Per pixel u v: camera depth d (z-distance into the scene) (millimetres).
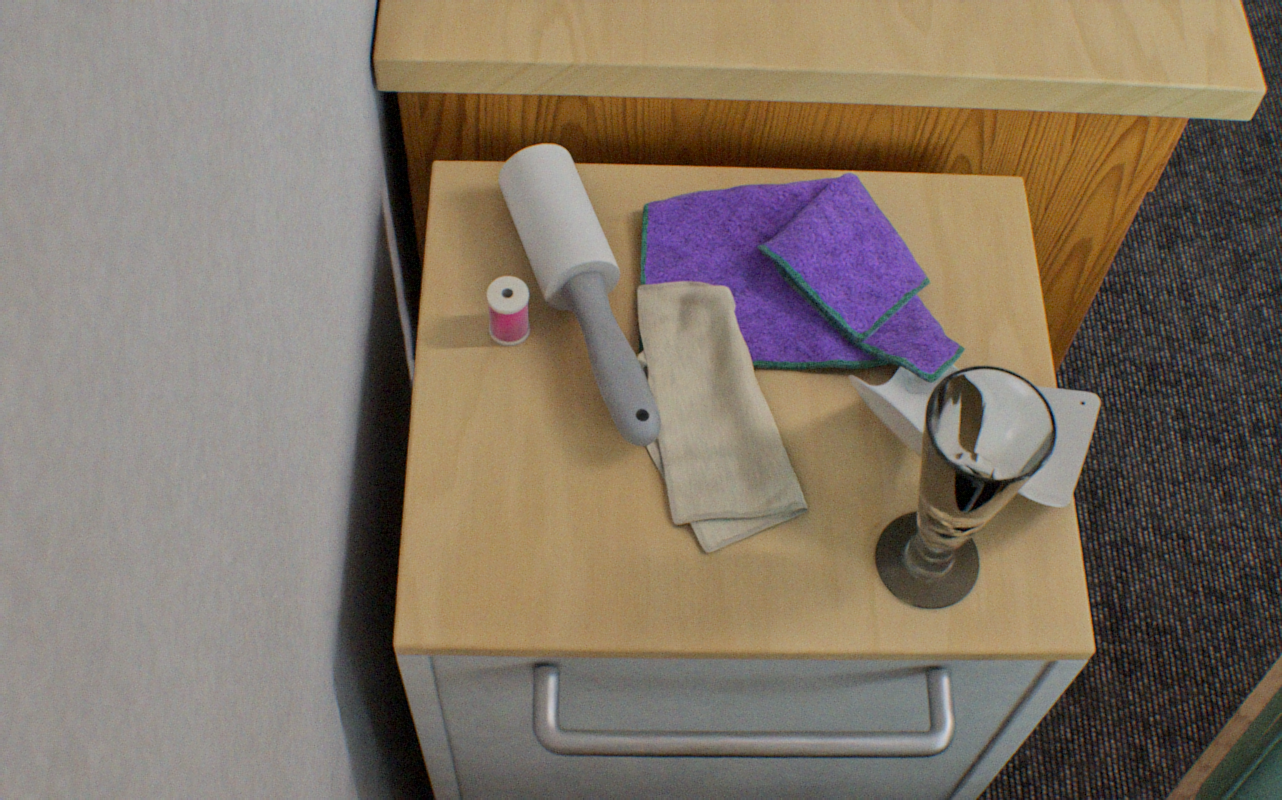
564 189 1023
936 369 985
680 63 1051
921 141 1150
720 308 1014
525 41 1055
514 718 1037
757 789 1182
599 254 1001
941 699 942
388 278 1183
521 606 930
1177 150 2183
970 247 1078
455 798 1187
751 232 1058
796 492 966
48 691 430
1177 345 2016
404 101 1110
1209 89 1068
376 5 1075
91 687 470
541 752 1100
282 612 781
